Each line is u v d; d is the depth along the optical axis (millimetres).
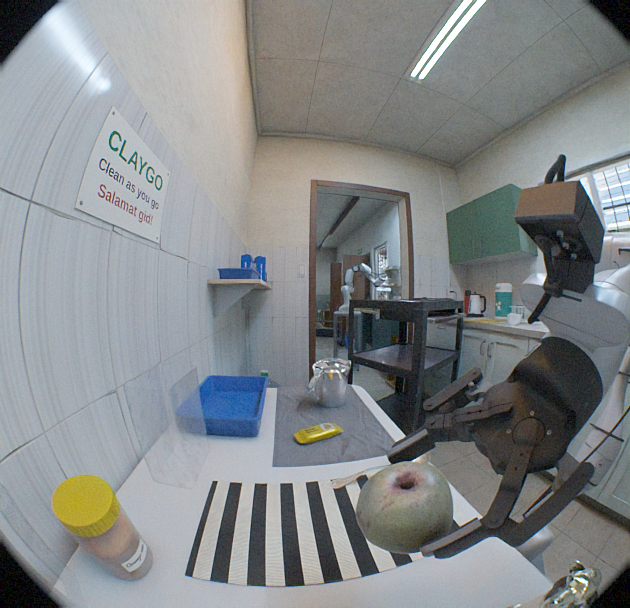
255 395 708
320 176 1915
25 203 87
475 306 1859
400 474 120
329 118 1622
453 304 1371
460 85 978
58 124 89
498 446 97
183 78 359
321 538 206
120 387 314
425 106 1320
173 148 458
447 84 1011
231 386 723
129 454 285
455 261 2039
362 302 1454
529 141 1098
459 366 1636
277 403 665
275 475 347
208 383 681
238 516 232
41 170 97
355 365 3483
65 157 132
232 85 767
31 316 122
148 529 150
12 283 87
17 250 90
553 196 63
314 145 1893
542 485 614
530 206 78
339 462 392
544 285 93
